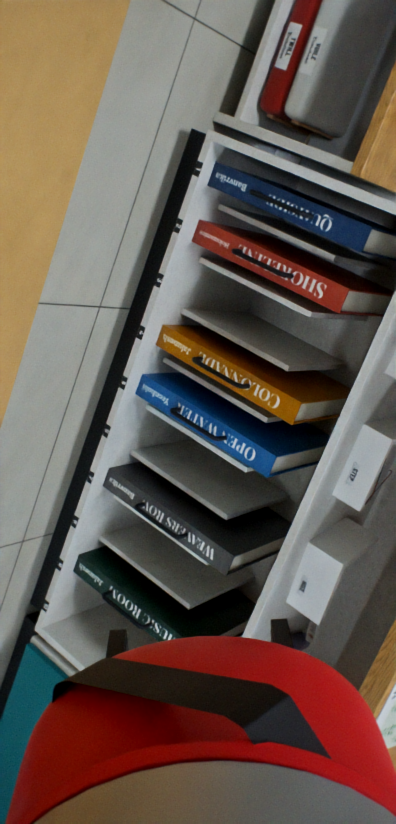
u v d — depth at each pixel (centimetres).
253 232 185.7
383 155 158.2
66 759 14.1
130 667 15.4
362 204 185.4
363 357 187.6
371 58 176.0
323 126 174.4
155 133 161.9
